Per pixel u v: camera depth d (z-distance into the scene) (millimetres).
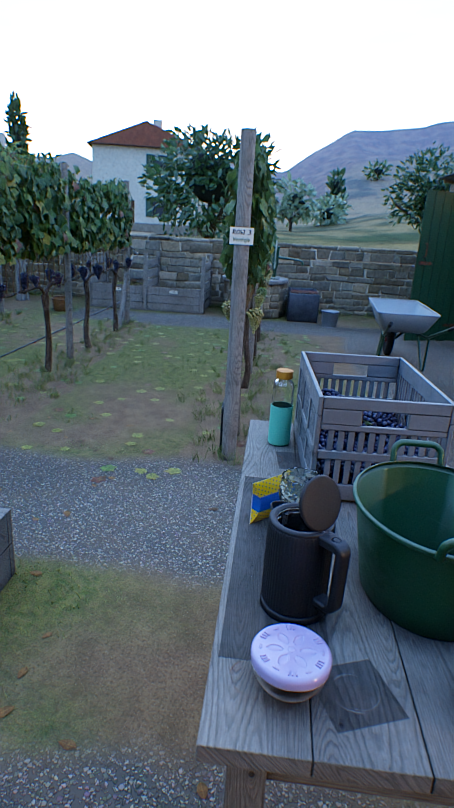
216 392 4712
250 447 1700
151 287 8778
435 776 698
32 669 1753
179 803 1373
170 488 2993
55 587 2146
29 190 4359
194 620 2008
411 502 1186
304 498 876
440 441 1367
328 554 923
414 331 5751
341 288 9417
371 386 1789
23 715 1591
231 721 758
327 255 9269
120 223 6607
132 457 3357
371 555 972
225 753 720
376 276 9281
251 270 3181
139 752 1499
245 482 1467
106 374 5111
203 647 1883
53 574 2223
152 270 9156
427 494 1177
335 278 9368
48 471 3113
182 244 9469
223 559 2384
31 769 1437
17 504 2742
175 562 2345
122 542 2469
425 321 5628
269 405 4458
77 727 1562
